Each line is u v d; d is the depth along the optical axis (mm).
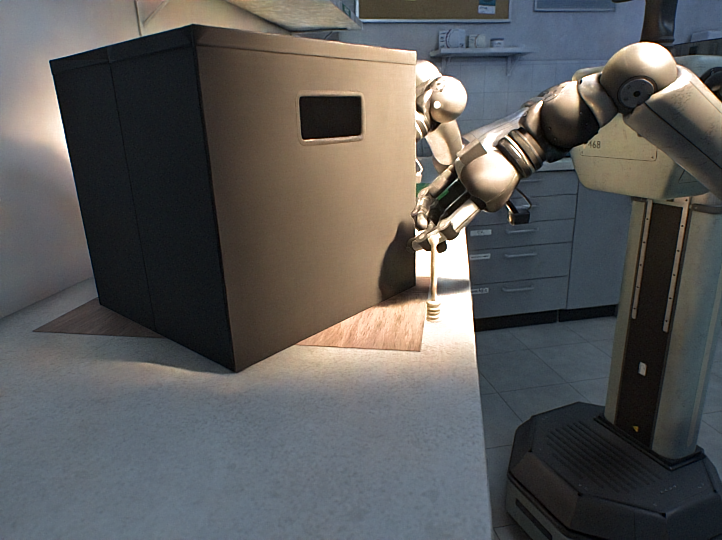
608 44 2935
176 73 443
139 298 618
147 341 592
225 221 467
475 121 2906
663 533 1111
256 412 442
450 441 395
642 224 1234
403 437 402
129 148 536
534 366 2293
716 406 1946
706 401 1981
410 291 725
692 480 1220
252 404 455
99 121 567
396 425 418
